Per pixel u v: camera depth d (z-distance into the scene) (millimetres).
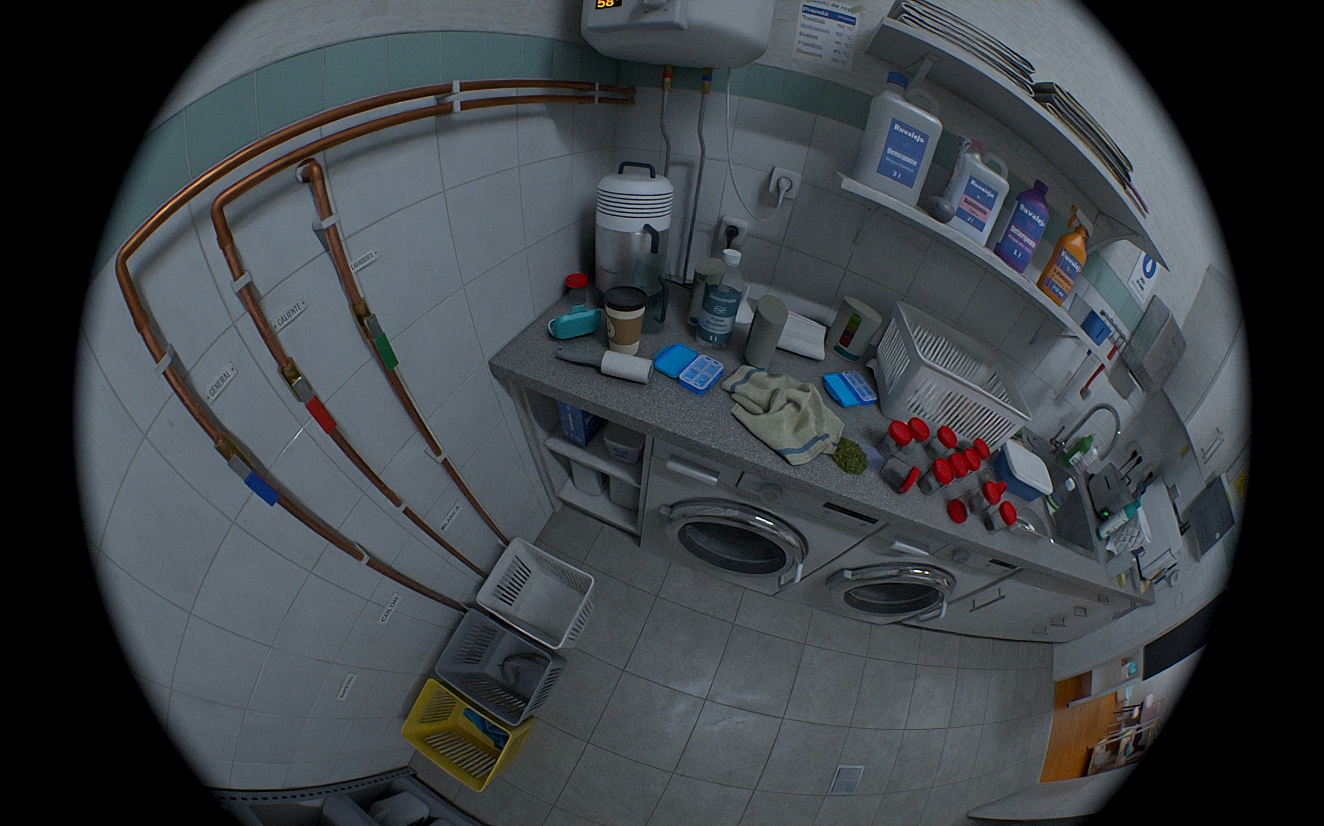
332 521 405
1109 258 298
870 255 782
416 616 677
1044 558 477
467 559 886
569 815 608
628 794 704
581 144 691
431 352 564
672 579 1312
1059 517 712
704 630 1179
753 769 787
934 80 344
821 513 740
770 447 654
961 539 539
